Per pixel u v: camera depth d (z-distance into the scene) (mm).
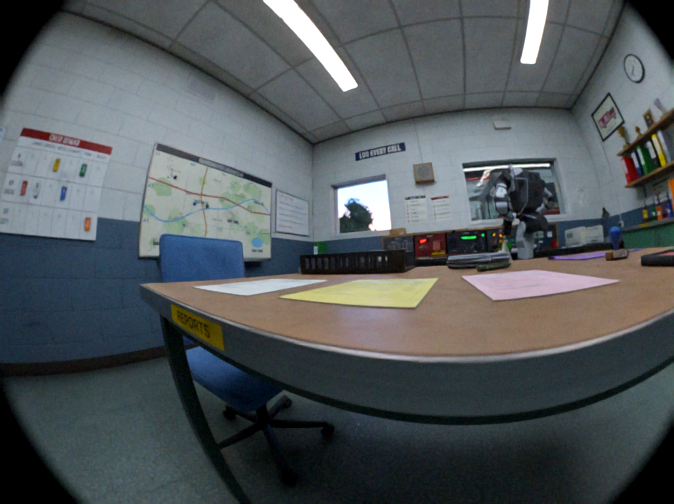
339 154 3228
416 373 69
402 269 538
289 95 2175
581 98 1156
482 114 2242
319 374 88
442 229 2502
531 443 328
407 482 364
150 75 916
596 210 1449
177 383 265
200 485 251
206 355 538
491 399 54
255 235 2245
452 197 2456
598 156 1262
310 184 3361
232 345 118
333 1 934
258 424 580
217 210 1797
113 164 845
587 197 1524
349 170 3131
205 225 1670
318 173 3383
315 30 1211
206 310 145
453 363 63
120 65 597
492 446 412
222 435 552
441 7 880
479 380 58
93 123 591
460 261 513
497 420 77
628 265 109
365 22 1174
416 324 111
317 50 1463
